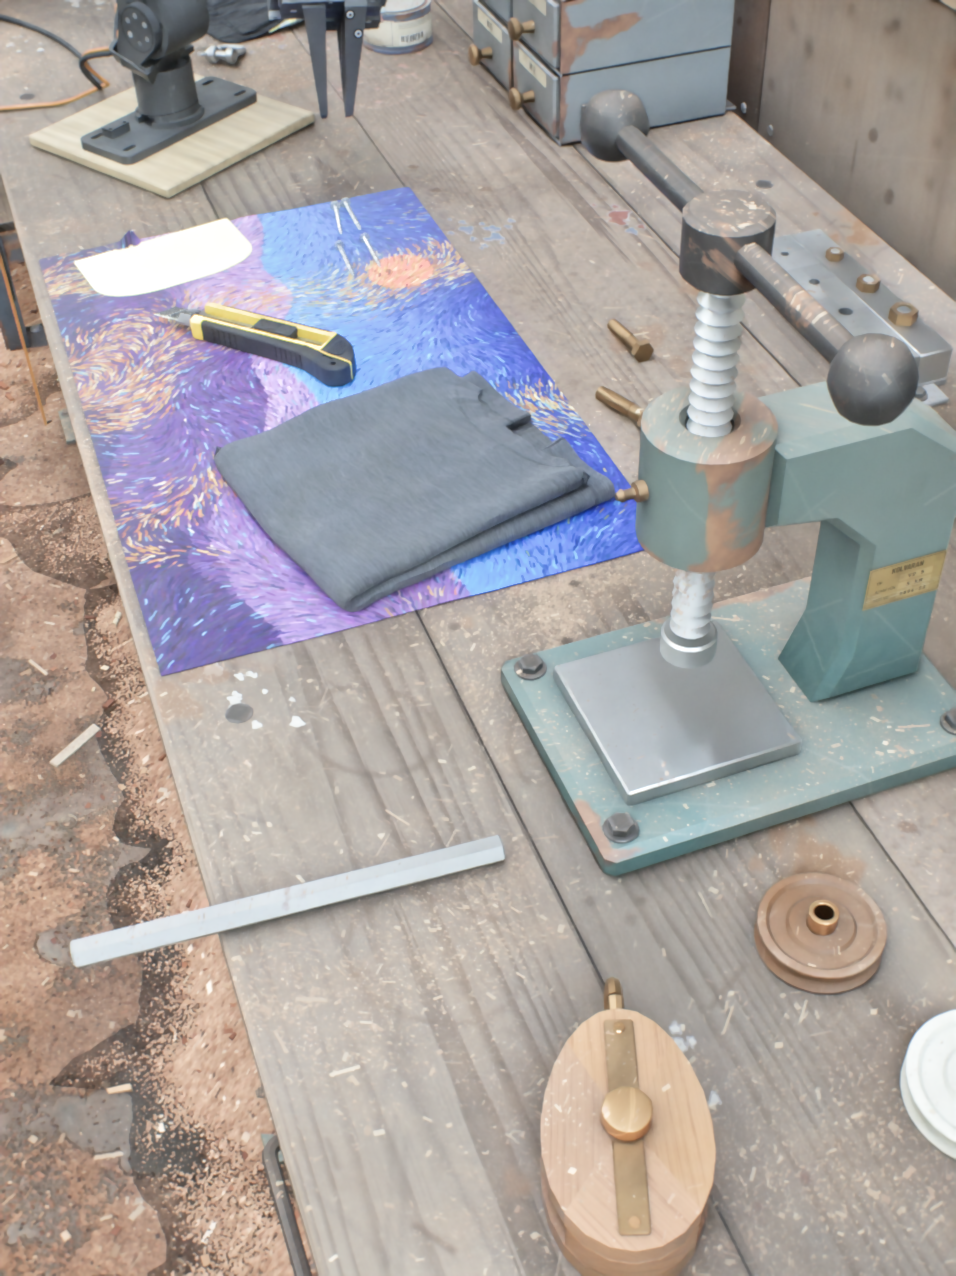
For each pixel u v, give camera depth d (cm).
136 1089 169.2
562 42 141.3
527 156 147.5
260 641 97.2
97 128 152.2
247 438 109.4
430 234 136.1
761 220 65.2
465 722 91.6
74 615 228.1
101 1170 162.1
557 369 119.7
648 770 83.8
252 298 128.6
